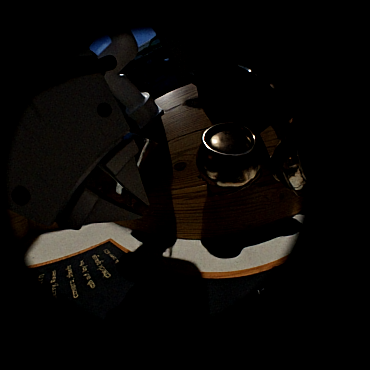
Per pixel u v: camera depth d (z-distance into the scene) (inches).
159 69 46.57
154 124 9.52
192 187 6.76
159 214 8.40
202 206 6.09
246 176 2.08
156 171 8.91
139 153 5.53
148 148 5.57
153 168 9.15
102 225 12.15
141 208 2.65
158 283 2.09
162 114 8.89
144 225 9.46
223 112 2.95
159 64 38.15
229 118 2.71
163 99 8.91
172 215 7.58
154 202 8.84
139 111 7.88
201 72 2.37
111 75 2.76
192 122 6.71
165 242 6.80
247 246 2.14
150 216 9.03
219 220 5.05
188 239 6.43
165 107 8.65
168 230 7.65
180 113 7.44
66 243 4.17
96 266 2.78
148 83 59.00
